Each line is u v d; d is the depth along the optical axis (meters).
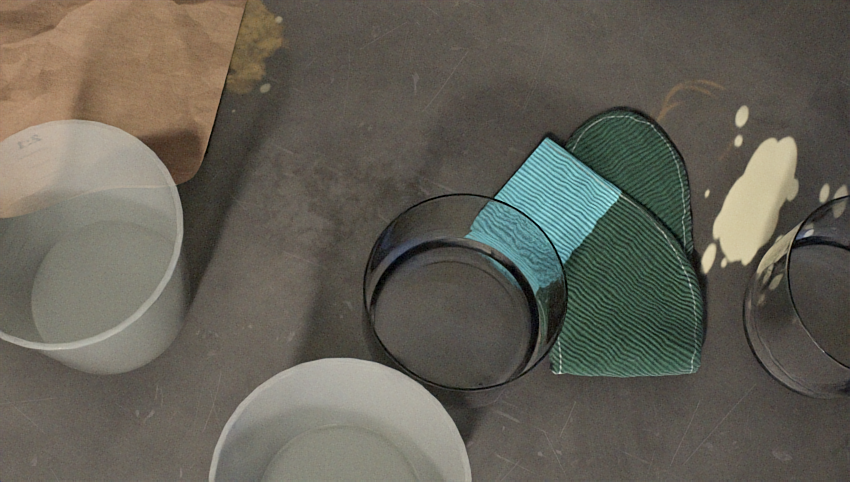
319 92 0.523
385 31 0.537
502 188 0.509
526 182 0.509
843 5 0.560
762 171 0.522
